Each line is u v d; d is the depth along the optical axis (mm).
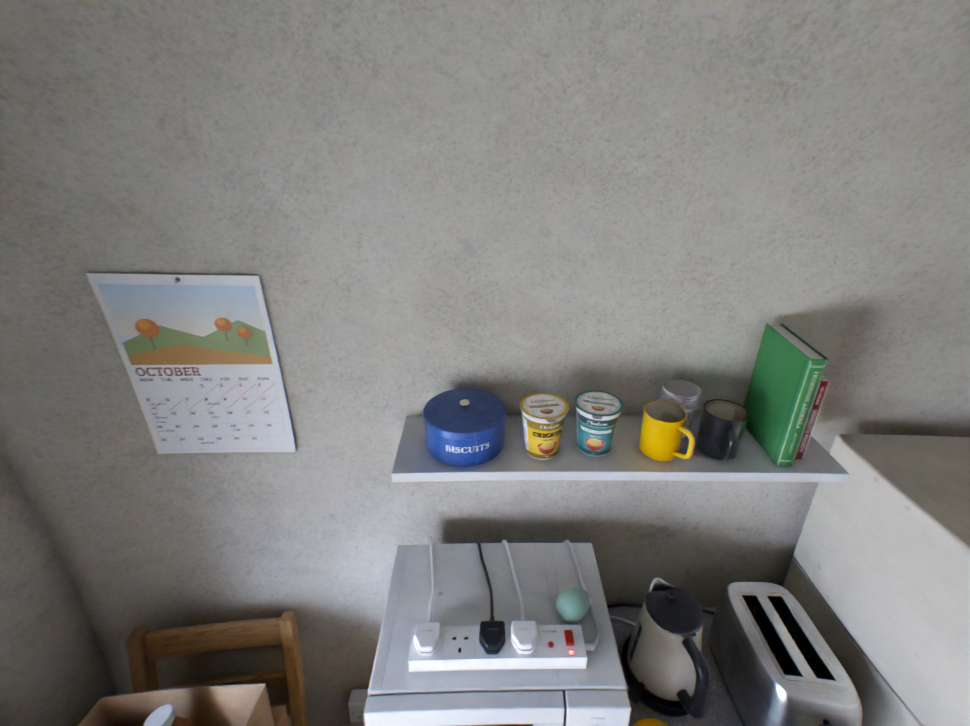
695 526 1355
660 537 1371
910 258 1039
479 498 1300
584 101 895
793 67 885
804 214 993
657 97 896
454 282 1036
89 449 1200
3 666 1271
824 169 958
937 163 963
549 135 918
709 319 1087
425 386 1147
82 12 845
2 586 1232
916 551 995
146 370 1106
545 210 976
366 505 1300
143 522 1302
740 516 1341
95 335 1075
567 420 1167
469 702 925
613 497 1306
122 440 1192
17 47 868
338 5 830
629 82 884
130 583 1391
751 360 1134
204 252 1001
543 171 944
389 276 1028
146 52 860
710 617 1377
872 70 894
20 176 944
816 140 935
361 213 972
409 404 1167
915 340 1120
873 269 1046
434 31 846
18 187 952
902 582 1030
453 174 943
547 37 853
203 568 1380
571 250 1012
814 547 1259
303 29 843
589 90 888
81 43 860
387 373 1129
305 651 1543
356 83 876
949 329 1110
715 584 1454
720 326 1095
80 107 896
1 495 1202
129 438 1190
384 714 913
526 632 978
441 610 1076
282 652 1541
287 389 1142
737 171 954
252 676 1436
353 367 1121
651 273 1038
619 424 1156
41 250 998
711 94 896
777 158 946
